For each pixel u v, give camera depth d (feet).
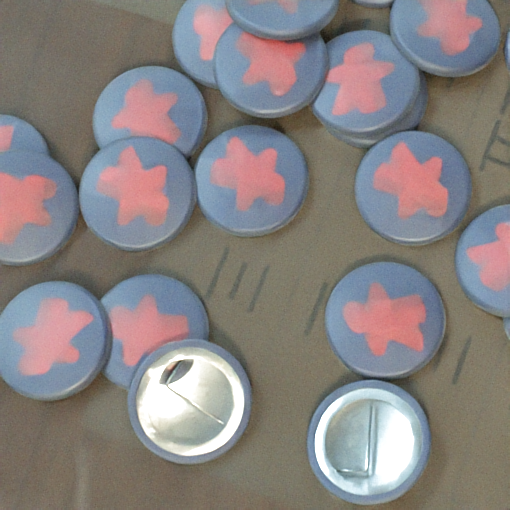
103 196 1.331
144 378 1.272
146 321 1.296
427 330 1.289
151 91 1.369
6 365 1.288
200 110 1.365
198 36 1.382
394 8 1.374
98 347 1.282
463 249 1.314
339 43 1.372
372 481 1.254
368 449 1.256
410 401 1.262
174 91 1.370
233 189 1.334
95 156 1.342
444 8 1.378
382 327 1.288
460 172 1.333
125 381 1.283
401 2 1.377
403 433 1.266
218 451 1.262
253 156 1.344
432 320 1.292
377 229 1.324
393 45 1.366
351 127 1.340
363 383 1.273
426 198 1.325
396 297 1.297
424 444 1.248
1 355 1.292
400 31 1.361
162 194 1.330
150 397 1.278
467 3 1.388
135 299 1.304
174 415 1.279
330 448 1.269
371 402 1.271
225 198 1.332
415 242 1.321
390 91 1.346
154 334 1.292
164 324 1.295
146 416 1.265
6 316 1.303
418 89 1.352
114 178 1.333
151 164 1.336
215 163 1.344
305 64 1.352
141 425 1.261
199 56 1.378
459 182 1.331
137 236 1.325
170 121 1.359
